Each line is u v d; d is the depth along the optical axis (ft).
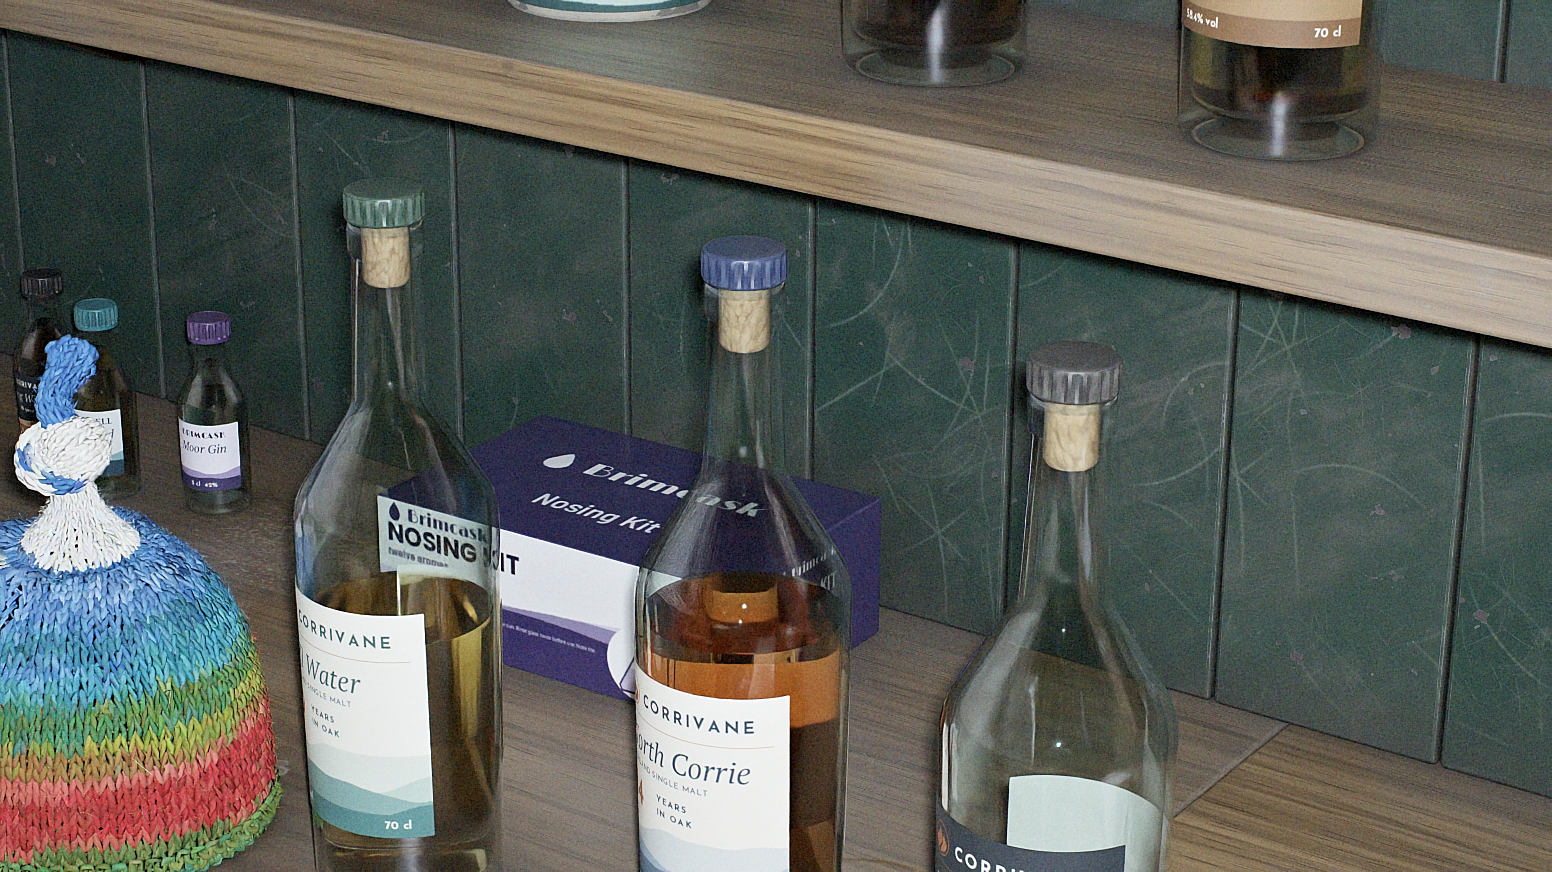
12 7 4.739
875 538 4.846
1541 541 4.295
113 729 4.069
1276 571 4.557
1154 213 3.687
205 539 5.247
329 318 5.538
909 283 4.787
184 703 4.111
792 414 4.994
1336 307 4.374
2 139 5.909
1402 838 4.299
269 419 5.705
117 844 4.103
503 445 5.031
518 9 4.460
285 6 4.469
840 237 4.837
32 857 4.102
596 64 4.170
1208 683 4.685
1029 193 3.780
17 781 4.070
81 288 5.902
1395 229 3.515
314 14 4.425
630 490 4.856
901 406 4.864
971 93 4.045
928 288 4.769
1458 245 3.474
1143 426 4.617
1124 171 3.715
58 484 4.108
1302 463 4.479
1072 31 4.364
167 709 4.092
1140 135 3.864
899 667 4.802
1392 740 4.527
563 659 4.722
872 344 4.862
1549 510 4.275
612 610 4.638
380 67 4.335
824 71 4.144
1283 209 3.589
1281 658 4.596
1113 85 4.089
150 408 5.825
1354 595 4.493
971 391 4.779
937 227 4.726
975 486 4.827
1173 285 4.517
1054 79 4.115
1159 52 4.256
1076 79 4.116
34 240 5.940
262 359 5.669
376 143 5.348
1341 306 4.369
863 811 4.363
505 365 5.325
